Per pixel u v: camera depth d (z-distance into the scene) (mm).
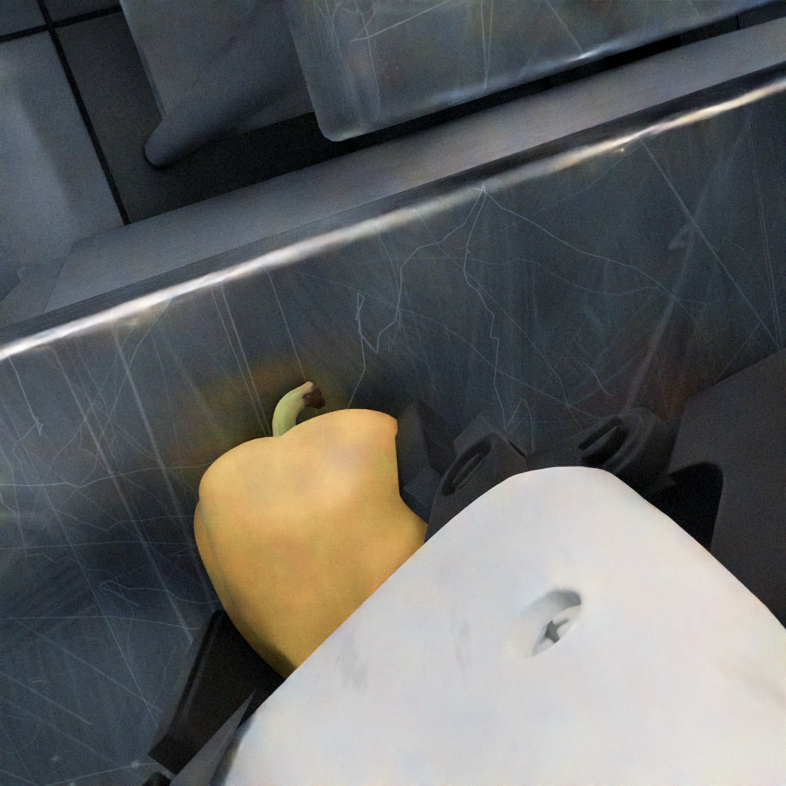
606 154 185
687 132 191
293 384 172
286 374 171
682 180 193
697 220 197
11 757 169
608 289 193
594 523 57
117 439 162
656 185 191
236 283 164
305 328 170
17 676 166
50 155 953
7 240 957
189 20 734
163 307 160
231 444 170
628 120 206
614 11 178
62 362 156
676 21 184
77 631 168
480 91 174
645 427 88
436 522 102
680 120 190
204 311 163
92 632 169
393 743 51
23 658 166
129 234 592
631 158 187
